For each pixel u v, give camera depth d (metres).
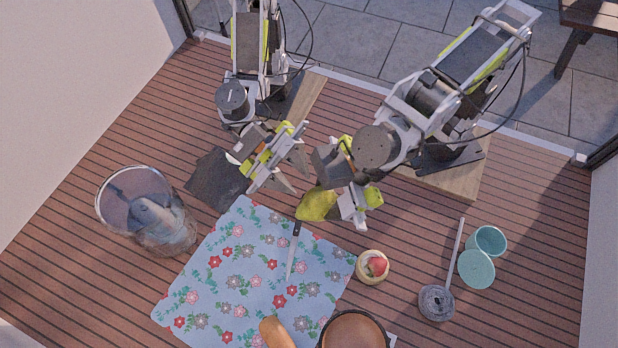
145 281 0.825
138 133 1.033
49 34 0.783
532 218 0.891
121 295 0.810
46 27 0.771
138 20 1.004
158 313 0.787
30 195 0.882
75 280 0.827
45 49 0.787
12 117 0.773
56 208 0.918
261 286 0.814
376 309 0.790
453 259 0.834
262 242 0.865
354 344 0.736
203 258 0.847
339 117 1.052
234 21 0.708
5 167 0.797
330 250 0.853
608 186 0.856
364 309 0.791
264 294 0.805
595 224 0.852
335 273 0.826
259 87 0.704
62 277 0.831
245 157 0.629
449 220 0.891
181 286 0.815
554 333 0.760
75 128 0.938
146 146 1.010
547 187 0.933
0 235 0.843
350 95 1.093
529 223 0.884
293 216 0.901
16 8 0.701
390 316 0.783
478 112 0.754
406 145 0.506
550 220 0.887
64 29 0.811
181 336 0.763
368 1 2.685
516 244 0.858
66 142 0.927
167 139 1.021
